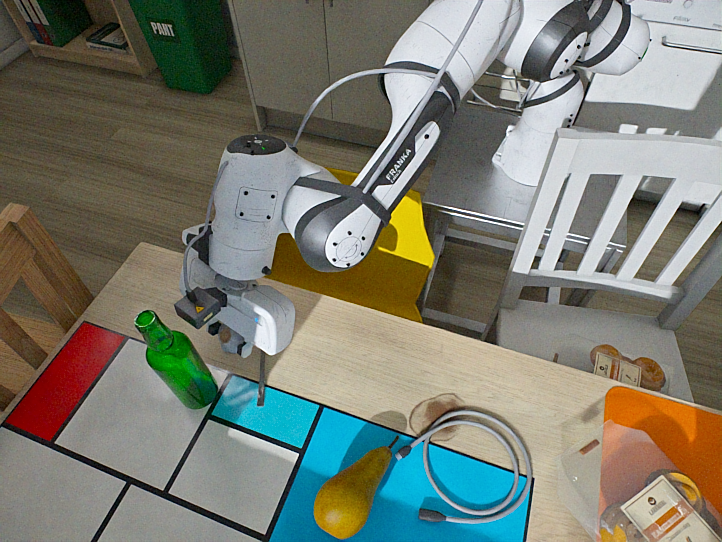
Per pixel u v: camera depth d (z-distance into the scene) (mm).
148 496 652
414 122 537
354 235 554
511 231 1093
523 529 614
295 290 851
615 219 931
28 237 761
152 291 860
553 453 670
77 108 2492
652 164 832
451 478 654
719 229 1861
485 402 717
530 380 736
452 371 749
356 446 684
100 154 2258
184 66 2413
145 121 2403
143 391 744
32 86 2635
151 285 868
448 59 440
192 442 694
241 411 720
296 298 841
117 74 2678
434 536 612
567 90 957
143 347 791
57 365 776
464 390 730
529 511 626
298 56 1914
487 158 1195
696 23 1347
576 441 679
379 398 726
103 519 636
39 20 2603
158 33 2294
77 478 669
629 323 1111
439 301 1703
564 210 938
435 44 560
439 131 566
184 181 2125
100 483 664
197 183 2115
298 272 1170
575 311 1136
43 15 2562
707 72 1437
